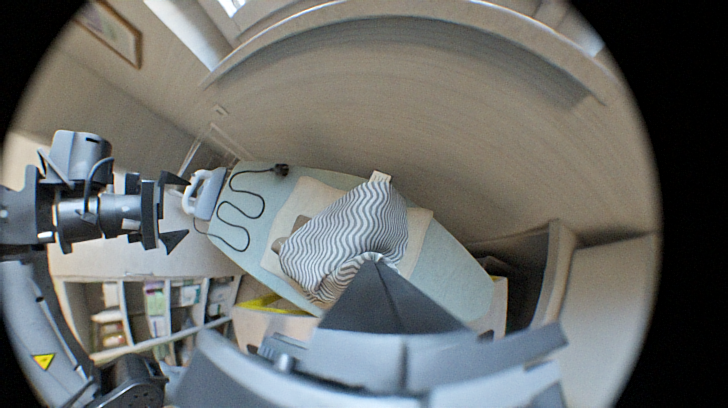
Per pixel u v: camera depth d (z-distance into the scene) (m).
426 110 0.183
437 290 0.218
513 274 0.392
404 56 0.099
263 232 0.350
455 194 0.374
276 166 0.333
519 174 0.134
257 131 0.498
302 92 0.254
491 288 0.173
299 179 0.345
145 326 0.523
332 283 0.190
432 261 0.232
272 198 0.361
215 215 0.435
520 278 0.351
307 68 0.178
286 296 0.303
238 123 0.453
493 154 0.158
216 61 0.154
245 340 0.353
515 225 0.253
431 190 0.441
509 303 0.373
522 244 0.263
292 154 0.639
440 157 0.280
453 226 0.588
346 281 0.163
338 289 0.187
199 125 0.497
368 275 0.067
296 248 0.246
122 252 0.261
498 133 0.113
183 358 0.675
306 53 0.140
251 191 0.392
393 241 0.236
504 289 0.177
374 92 0.200
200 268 0.806
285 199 0.347
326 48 0.125
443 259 0.226
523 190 0.149
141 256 0.372
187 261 0.690
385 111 0.239
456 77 0.086
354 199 0.209
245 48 0.098
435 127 0.208
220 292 1.144
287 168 0.353
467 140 0.182
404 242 0.250
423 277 0.233
